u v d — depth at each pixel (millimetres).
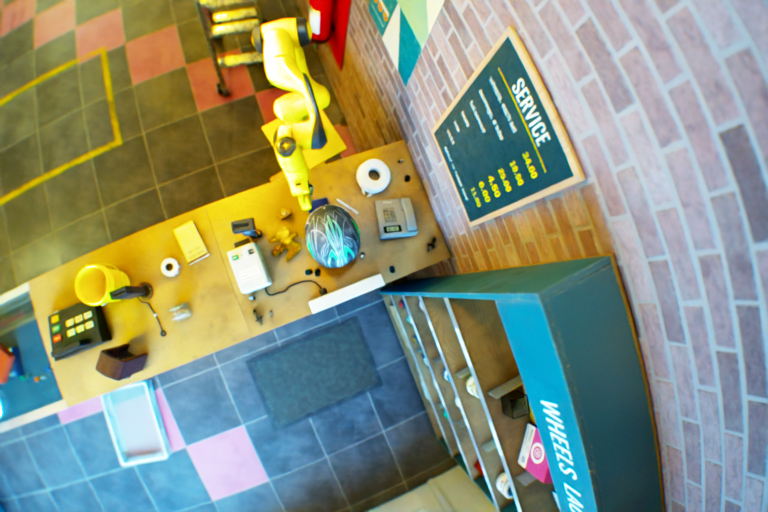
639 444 721
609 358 718
